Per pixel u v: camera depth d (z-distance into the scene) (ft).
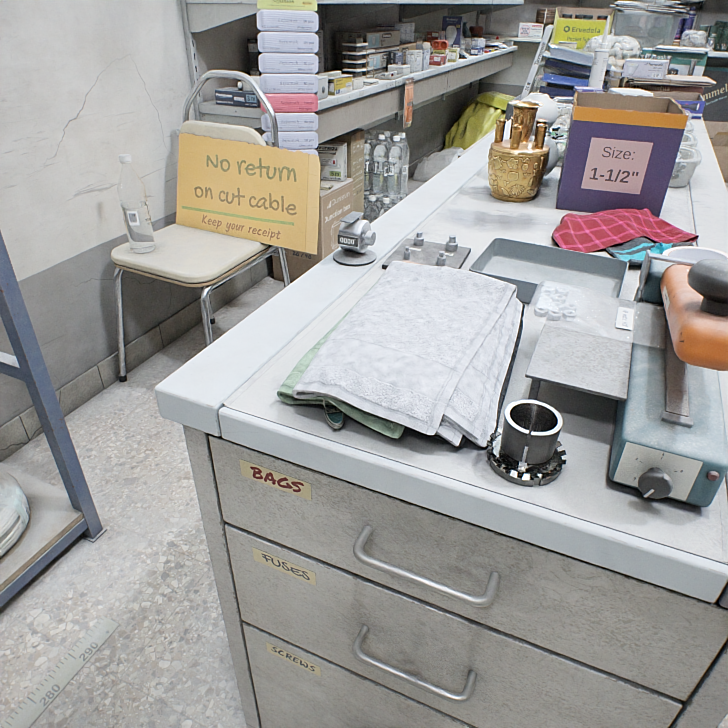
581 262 2.785
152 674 3.705
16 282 3.455
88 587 4.244
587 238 3.111
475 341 1.876
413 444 1.721
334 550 1.984
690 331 1.322
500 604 1.761
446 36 12.363
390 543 1.836
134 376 6.595
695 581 1.382
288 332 2.237
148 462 5.395
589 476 1.615
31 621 3.998
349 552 1.953
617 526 1.462
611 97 3.863
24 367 3.713
